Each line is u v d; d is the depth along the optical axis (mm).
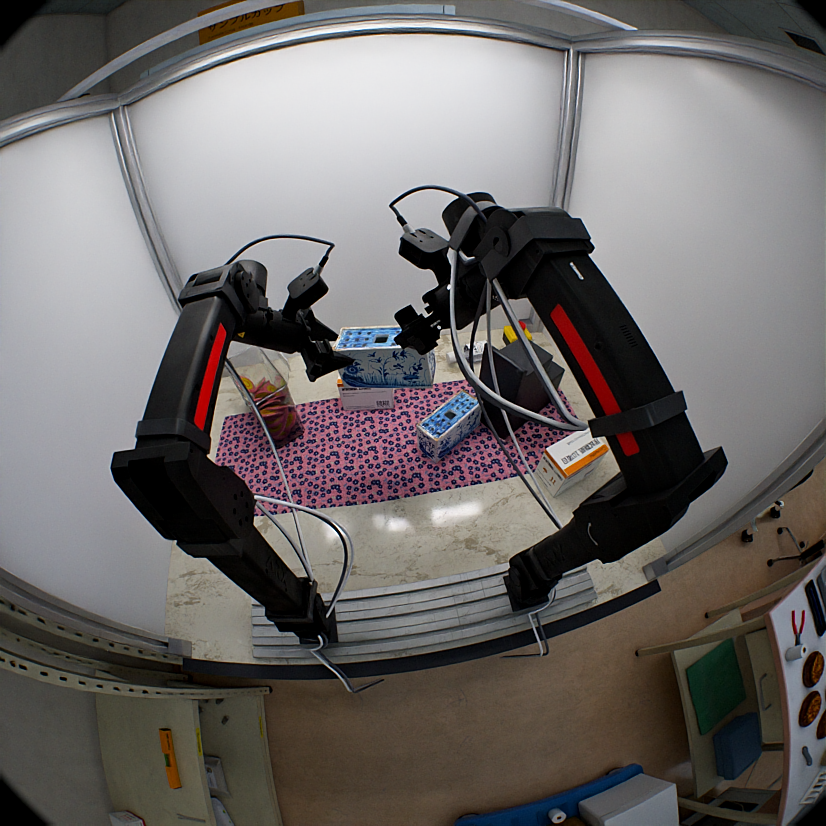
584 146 604
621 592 554
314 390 943
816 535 1122
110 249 479
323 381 966
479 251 284
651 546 609
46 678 183
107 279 483
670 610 1122
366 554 642
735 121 218
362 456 795
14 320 244
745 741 396
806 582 440
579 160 645
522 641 519
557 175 712
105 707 442
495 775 761
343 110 543
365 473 765
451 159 675
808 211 177
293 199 684
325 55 429
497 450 796
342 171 658
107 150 374
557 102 563
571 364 243
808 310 233
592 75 450
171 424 216
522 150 668
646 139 418
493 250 264
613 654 1046
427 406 891
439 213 783
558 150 658
